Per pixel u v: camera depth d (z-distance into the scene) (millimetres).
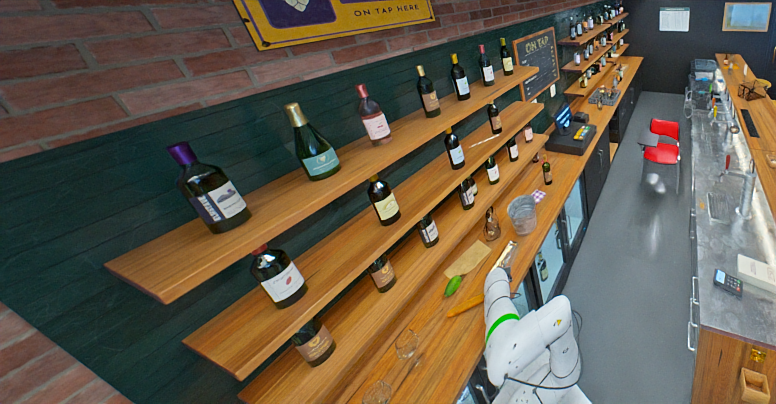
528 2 2483
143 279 642
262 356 772
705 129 3056
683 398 1653
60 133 632
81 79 651
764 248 1704
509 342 843
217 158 844
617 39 4671
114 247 696
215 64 837
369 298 1176
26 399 614
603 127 3087
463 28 1765
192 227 781
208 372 850
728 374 1390
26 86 597
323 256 1035
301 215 836
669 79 5924
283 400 892
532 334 865
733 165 2459
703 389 1497
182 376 804
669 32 5568
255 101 913
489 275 1212
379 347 1262
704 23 5319
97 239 675
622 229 2782
